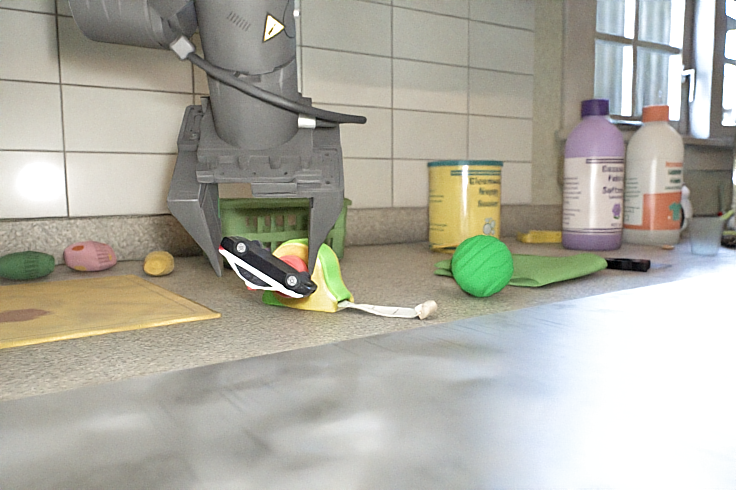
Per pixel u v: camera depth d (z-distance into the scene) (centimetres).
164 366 37.3
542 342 31.4
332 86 110.1
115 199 92.5
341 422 20.9
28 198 86.5
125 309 53.1
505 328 34.6
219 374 26.4
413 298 59.6
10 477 17.0
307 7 106.3
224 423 20.8
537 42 136.5
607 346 30.5
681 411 21.6
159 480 16.8
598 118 102.6
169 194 37.5
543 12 136.7
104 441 19.4
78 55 88.3
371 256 96.5
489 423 20.7
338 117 36.9
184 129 41.5
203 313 51.0
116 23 32.4
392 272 78.0
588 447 18.7
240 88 33.3
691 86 178.4
